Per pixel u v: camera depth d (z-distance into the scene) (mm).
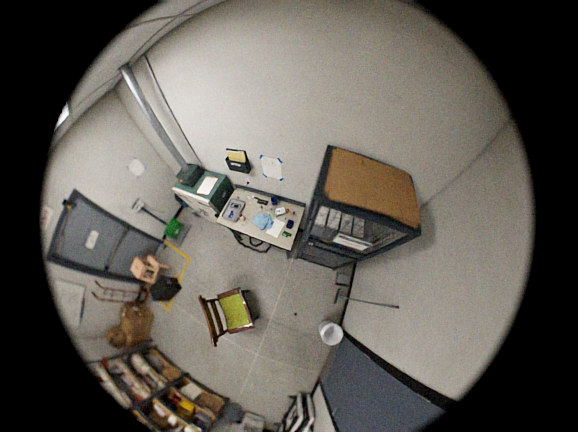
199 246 2442
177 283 2041
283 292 2103
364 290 1591
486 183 314
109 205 1148
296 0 183
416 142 595
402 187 710
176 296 1977
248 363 1539
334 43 350
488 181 298
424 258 795
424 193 856
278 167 1322
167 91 731
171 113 954
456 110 295
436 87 286
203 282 2139
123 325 1095
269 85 651
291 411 994
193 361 1441
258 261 2334
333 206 712
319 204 741
